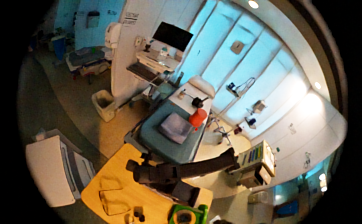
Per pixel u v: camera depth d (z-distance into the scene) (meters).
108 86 1.762
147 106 1.940
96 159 0.871
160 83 1.108
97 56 1.336
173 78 2.757
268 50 1.383
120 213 0.222
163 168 0.264
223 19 1.460
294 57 1.072
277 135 1.808
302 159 0.737
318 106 0.730
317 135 0.589
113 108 1.274
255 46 1.492
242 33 1.471
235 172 1.399
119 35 0.695
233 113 2.566
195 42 2.003
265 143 1.422
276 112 1.938
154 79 1.112
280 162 1.258
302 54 0.743
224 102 2.519
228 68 2.034
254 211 0.980
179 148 0.932
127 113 1.613
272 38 1.187
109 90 1.714
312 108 0.916
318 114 0.695
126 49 0.970
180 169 0.266
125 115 1.567
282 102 1.735
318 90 0.754
